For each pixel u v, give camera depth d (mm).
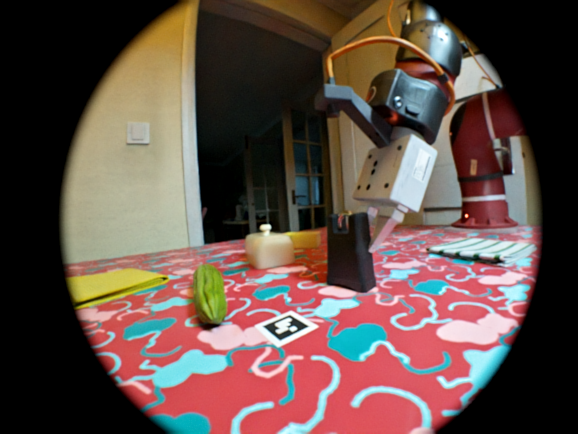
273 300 249
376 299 228
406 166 225
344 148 1394
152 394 108
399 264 352
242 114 3302
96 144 689
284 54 2027
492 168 569
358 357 139
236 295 272
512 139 676
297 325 189
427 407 91
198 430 87
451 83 239
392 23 1007
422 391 102
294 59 2118
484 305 180
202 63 2005
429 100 230
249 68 2197
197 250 680
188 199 883
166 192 845
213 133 3947
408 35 249
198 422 92
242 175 5078
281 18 1182
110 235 726
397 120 249
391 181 232
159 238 829
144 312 226
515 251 304
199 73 2159
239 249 641
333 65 1454
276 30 1281
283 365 138
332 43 1377
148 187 805
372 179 272
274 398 110
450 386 101
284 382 122
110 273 362
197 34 1608
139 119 777
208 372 132
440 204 944
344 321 189
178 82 857
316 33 1333
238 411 101
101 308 231
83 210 669
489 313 165
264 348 158
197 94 2569
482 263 302
